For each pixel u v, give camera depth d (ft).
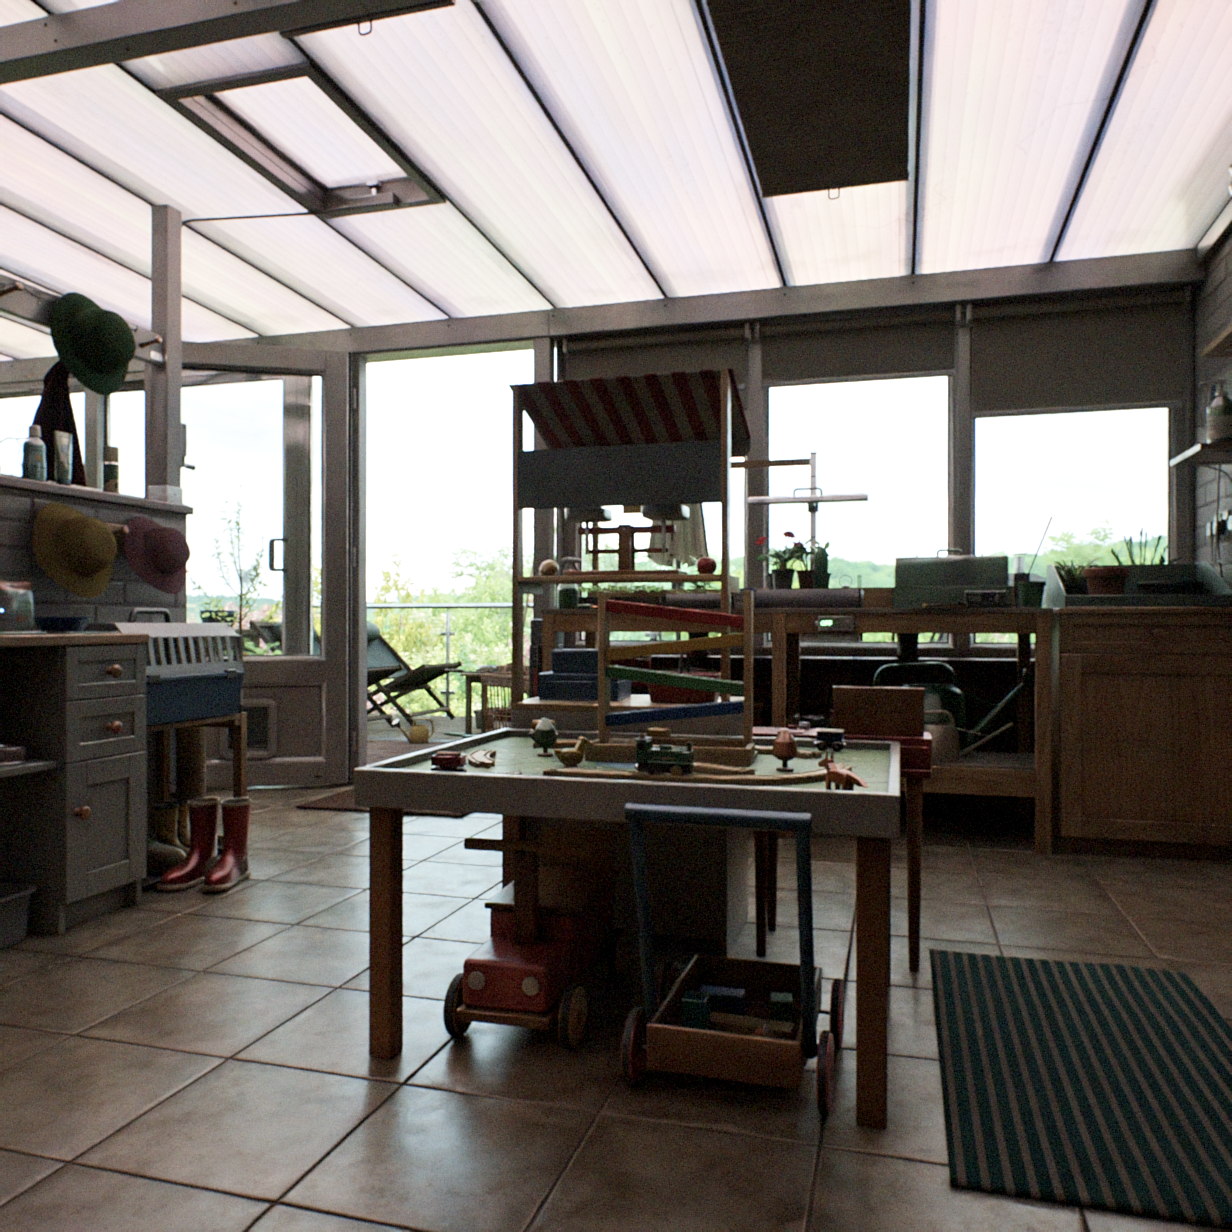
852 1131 4.663
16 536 8.789
